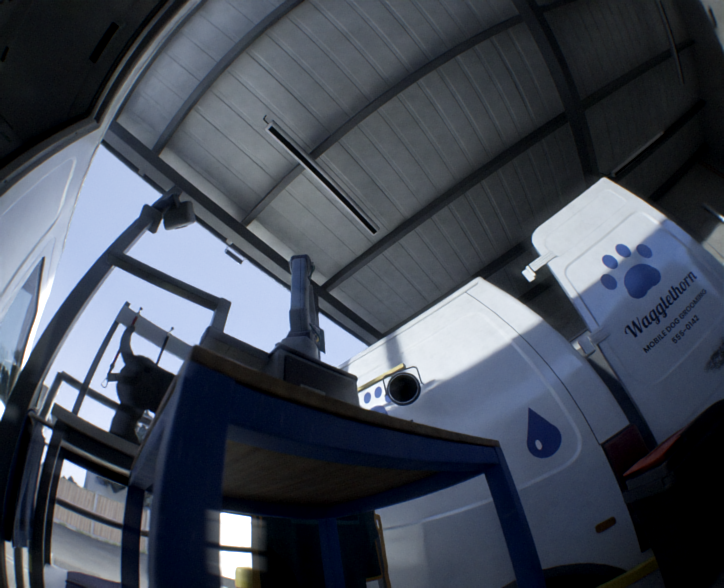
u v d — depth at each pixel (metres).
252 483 0.410
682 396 0.625
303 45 1.490
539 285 3.421
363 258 2.716
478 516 0.949
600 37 1.309
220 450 0.146
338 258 2.786
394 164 2.237
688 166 2.132
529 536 0.310
